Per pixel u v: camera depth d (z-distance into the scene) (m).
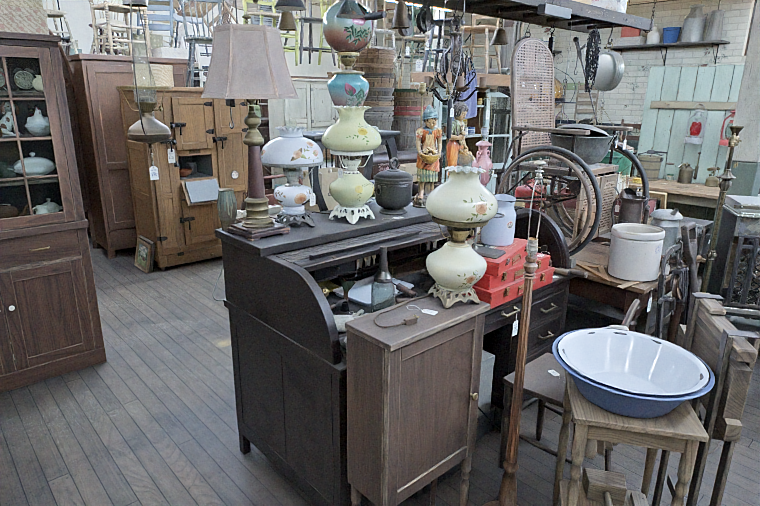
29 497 2.165
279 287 1.873
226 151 5.025
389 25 6.338
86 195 5.333
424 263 2.635
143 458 2.403
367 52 4.201
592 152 2.744
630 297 2.528
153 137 1.910
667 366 1.721
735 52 6.437
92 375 3.100
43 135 2.848
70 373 3.119
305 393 1.897
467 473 1.925
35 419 2.679
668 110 5.275
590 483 1.870
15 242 2.800
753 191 3.334
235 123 5.024
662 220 2.914
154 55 5.466
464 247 1.695
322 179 2.586
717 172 5.061
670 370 1.707
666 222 2.905
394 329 1.553
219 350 3.417
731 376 1.519
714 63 6.622
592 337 1.833
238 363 2.282
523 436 2.251
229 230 2.079
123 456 2.414
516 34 5.521
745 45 6.415
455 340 1.687
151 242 4.851
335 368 1.692
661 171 5.429
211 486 2.236
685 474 1.542
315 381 1.829
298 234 2.083
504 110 5.682
